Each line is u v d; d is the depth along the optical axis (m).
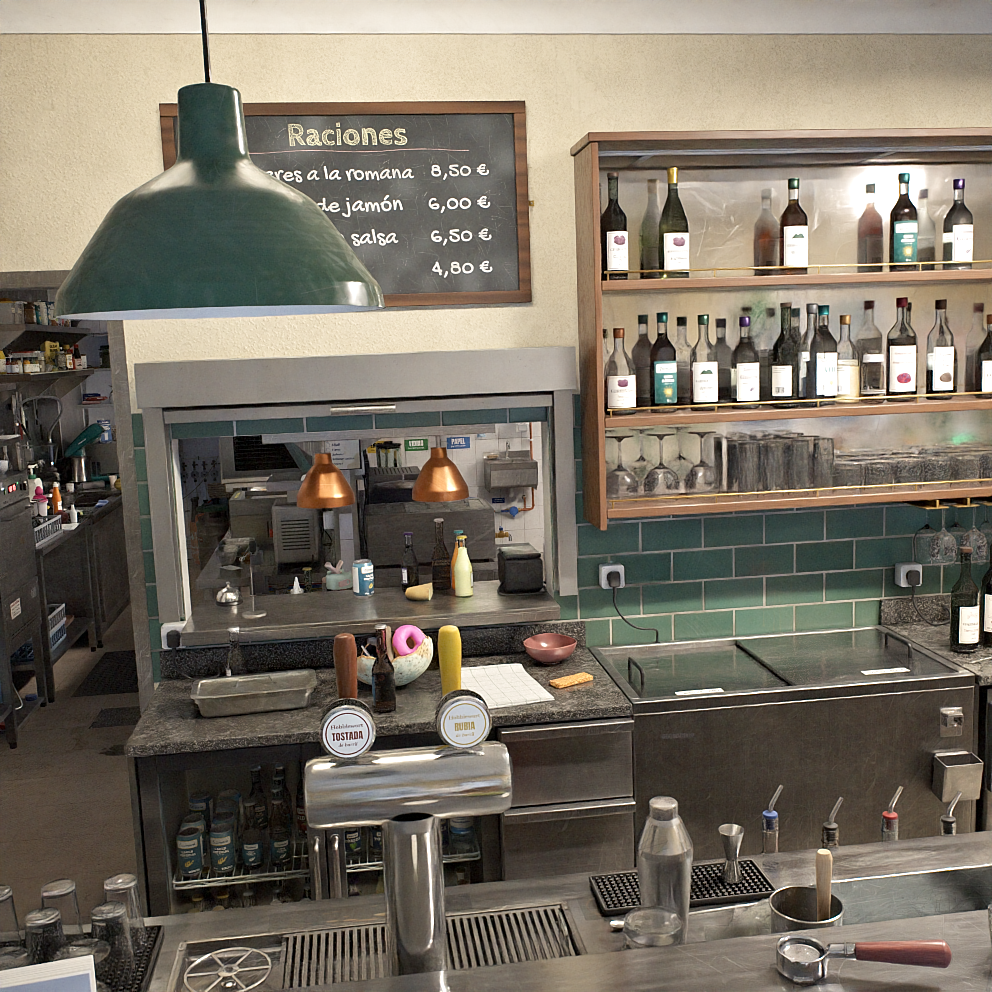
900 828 3.004
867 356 3.222
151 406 2.971
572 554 3.259
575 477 3.318
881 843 2.017
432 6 3.030
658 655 3.322
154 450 3.051
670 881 1.633
